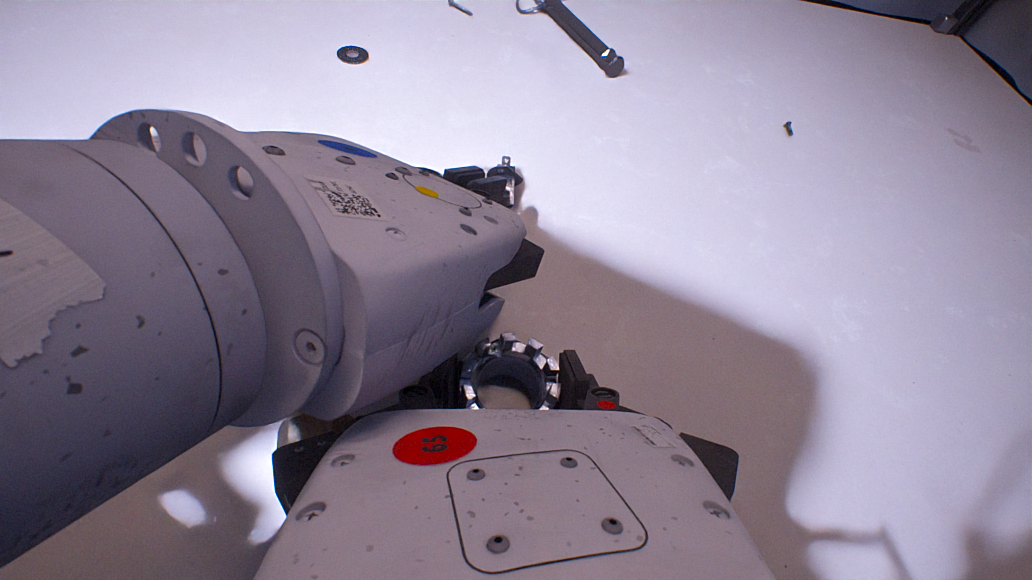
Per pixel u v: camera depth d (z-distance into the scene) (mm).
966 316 314
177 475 183
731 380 253
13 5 321
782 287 299
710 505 96
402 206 125
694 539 83
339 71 343
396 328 105
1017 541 229
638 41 450
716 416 239
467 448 108
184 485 182
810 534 214
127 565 165
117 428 64
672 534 83
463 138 325
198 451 189
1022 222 390
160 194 74
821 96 452
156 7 347
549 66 397
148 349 66
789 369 264
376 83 343
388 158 176
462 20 414
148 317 66
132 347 64
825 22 559
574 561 74
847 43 535
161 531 172
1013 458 256
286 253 91
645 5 498
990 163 437
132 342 64
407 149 309
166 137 91
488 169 312
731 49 475
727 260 304
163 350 68
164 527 173
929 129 453
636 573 73
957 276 336
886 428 253
